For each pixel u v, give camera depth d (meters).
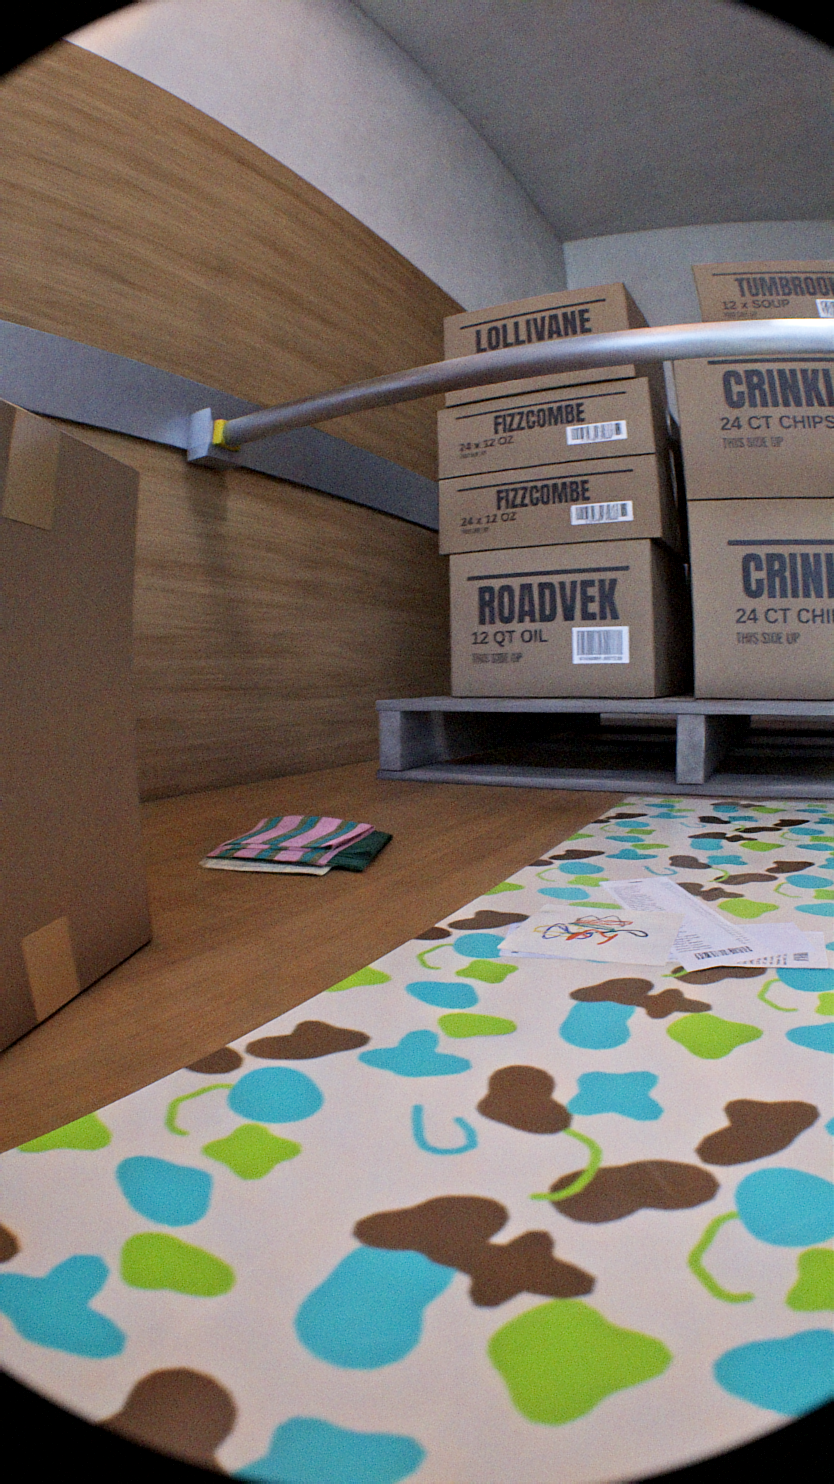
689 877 0.551
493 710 1.091
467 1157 0.212
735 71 1.373
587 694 1.144
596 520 1.115
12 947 0.274
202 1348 0.112
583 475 1.119
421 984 0.368
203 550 1.048
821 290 0.893
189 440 0.986
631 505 1.084
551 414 1.137
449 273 1.771
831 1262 0.128
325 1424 0.092
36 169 0.624
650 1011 0.320
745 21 1.089
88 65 0.612
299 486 1.248
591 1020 0.316
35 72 0.534
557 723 1.863
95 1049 0.274
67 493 0.325
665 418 1.149
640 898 0.504
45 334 0.723
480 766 1.221
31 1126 0.203
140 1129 0.214
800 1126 0.203
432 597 1.703
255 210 1.051
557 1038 0.300
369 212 1.395
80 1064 0.258
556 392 1.129
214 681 1.083
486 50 1.463
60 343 0.748
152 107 0.766
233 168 0.976
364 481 1.420
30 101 0.556
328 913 0.498
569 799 0.965
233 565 1.110
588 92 1.659
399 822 0.831
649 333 0.686
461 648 1.251
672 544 1.139
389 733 1.176
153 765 0.973
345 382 1.355
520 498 1.178
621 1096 0.246
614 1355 0.113
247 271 1.062
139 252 0.841
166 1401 0.090
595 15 1.226
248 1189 0.188
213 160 0.927
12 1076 0.235
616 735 2.008
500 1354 0.118
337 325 1.315
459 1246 0.164
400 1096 0.254
